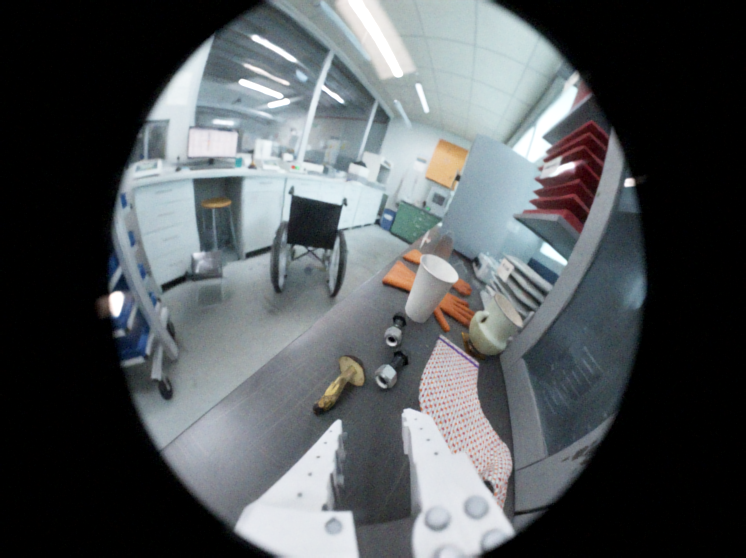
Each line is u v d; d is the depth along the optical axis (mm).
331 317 224
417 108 2671
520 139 1434
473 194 742
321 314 1363
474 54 805
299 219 1185
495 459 95
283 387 126
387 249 3226
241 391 102
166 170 531
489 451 111
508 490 70
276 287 1139
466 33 597
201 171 700
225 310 948
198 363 573
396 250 3371
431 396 166
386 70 1700
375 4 531
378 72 1803
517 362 207
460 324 323
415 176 3904
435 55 1079
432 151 3493
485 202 725
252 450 70
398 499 74
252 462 63
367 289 311
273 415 101
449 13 453
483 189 708
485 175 679
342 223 2962
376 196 3652
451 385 186
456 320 330
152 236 482
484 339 218
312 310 1358
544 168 256
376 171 3238
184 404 366
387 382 154
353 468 90
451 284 229
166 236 598
